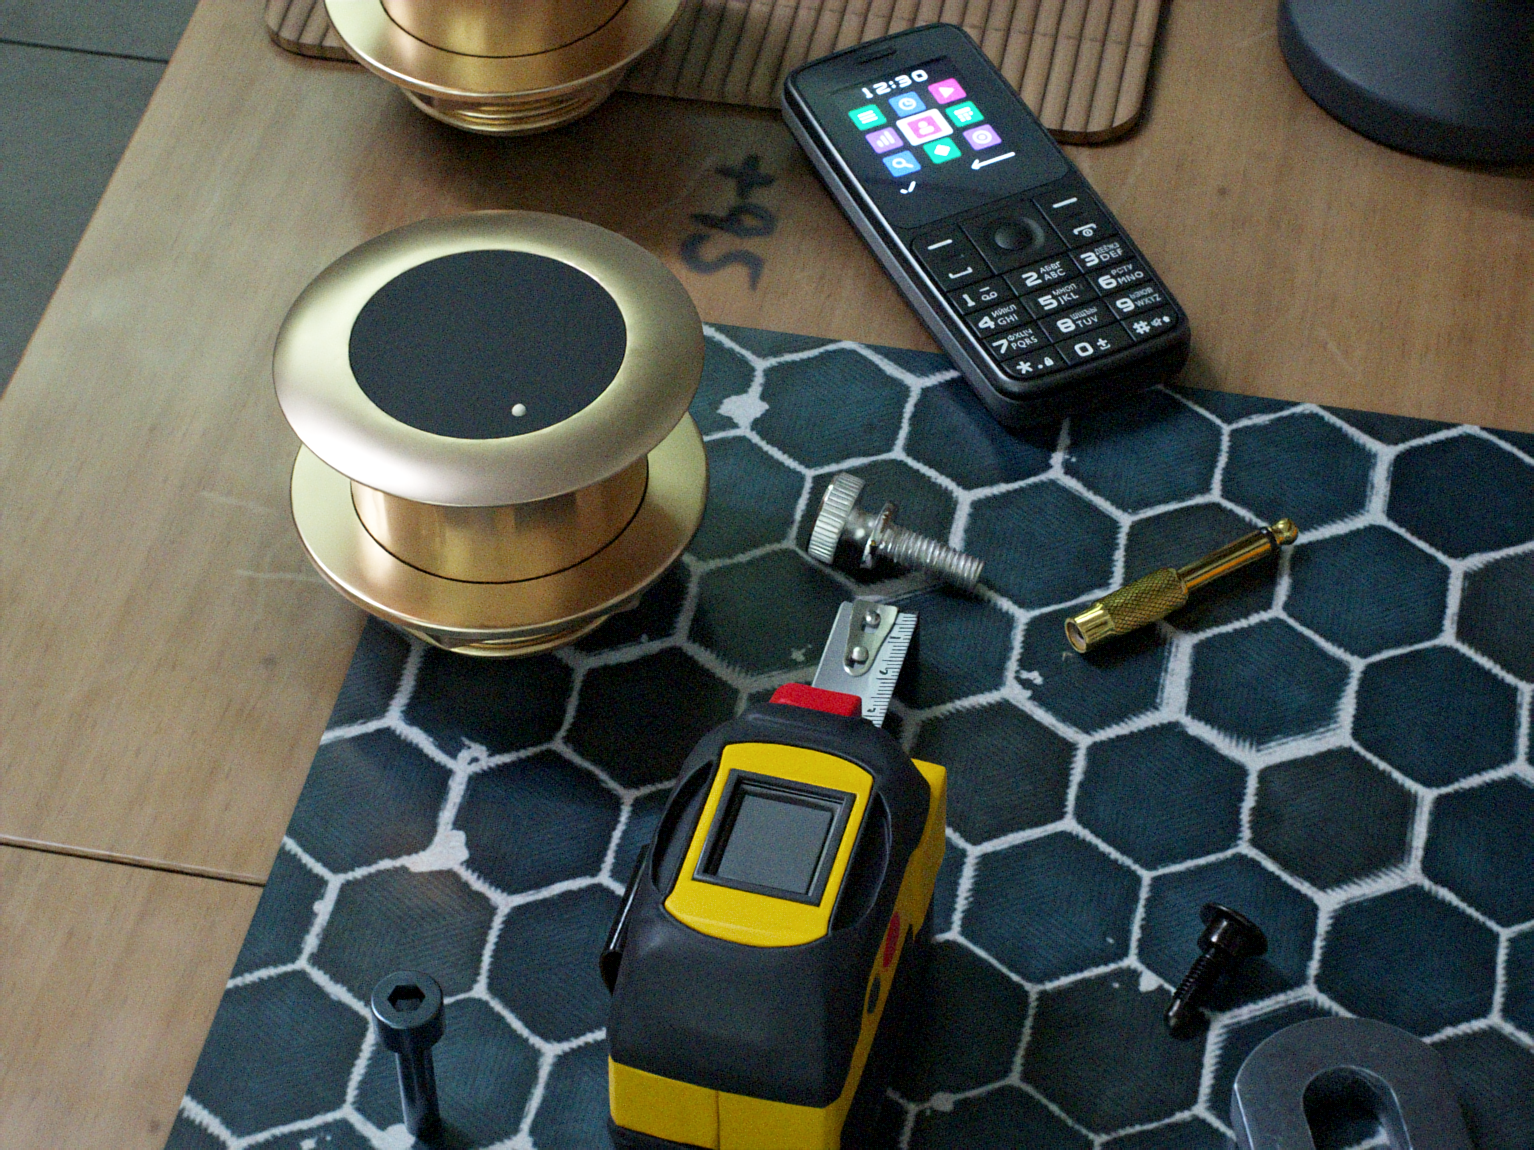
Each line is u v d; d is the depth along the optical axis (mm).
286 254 878
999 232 852
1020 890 745
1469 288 865
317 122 910
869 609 776
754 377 846
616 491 763
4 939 741
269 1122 709
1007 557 807
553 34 874
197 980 734
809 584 802
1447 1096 697
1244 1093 698
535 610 758
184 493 825
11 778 769
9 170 2239
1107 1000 726
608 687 783
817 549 796
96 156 2246
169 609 801
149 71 2300
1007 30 925
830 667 766
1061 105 905
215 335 859
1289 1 915
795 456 828
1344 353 851
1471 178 892
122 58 2312
